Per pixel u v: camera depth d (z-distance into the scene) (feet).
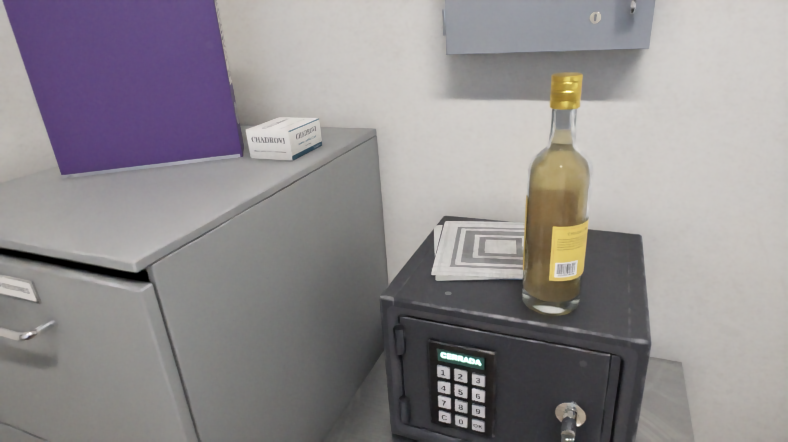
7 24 2.679
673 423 2.670
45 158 2.928
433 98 3.092
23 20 2.353
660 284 2.989
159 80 2.585
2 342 2.260
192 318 1.927
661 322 3.076
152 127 2.658
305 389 2.772
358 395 3.017
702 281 2.887
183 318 1.884
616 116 2.729
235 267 2.130
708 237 2.784
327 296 2.903
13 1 2.317
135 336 1.817
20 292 2.005
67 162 2.621
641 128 2.704
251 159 2.767
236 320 2.170
